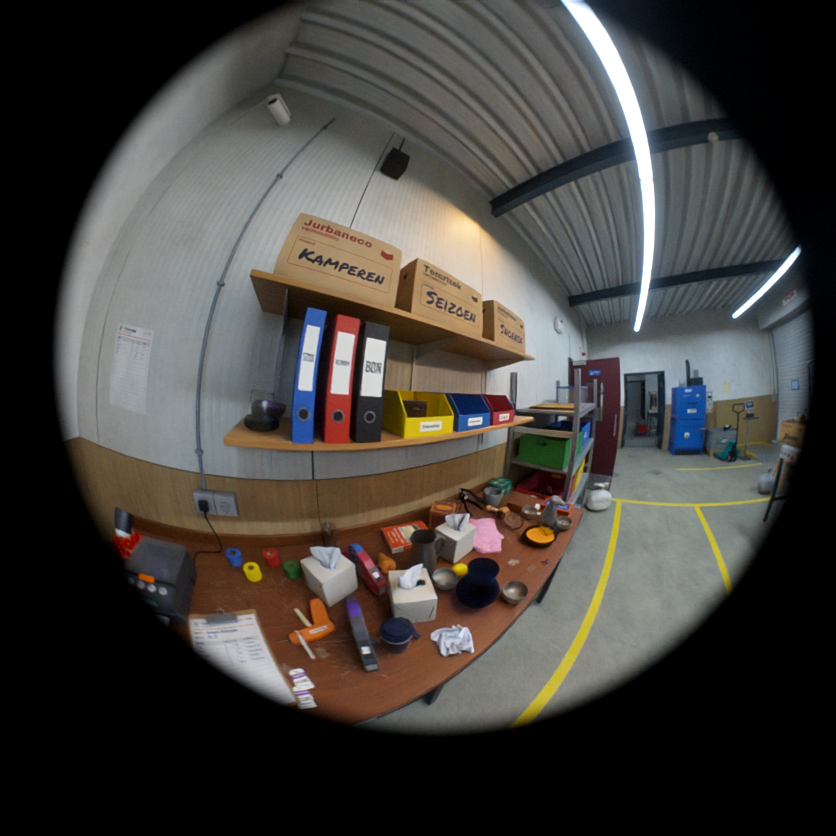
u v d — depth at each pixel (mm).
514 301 1760
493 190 1690
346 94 638
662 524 815
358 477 735
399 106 828
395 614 249
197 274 379
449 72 527
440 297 709
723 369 1666
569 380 2924
